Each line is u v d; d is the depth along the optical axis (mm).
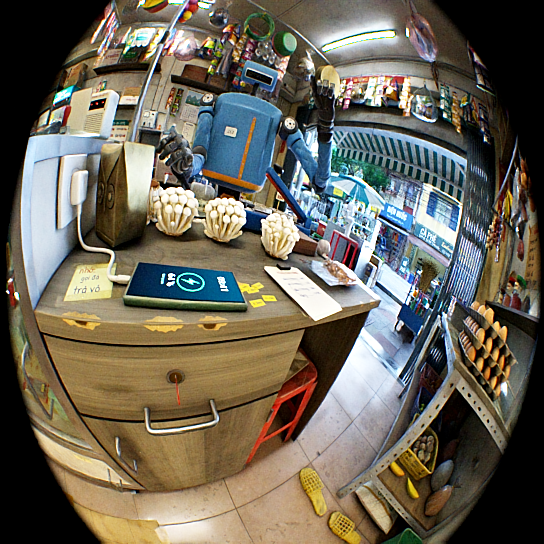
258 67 630
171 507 305
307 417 705
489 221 554
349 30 929
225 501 430
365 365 1490
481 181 570
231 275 257
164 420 200
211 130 765
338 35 1093
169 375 173
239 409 286
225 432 300
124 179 169
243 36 1238
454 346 346
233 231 383
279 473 606
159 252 251
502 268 417
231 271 292
